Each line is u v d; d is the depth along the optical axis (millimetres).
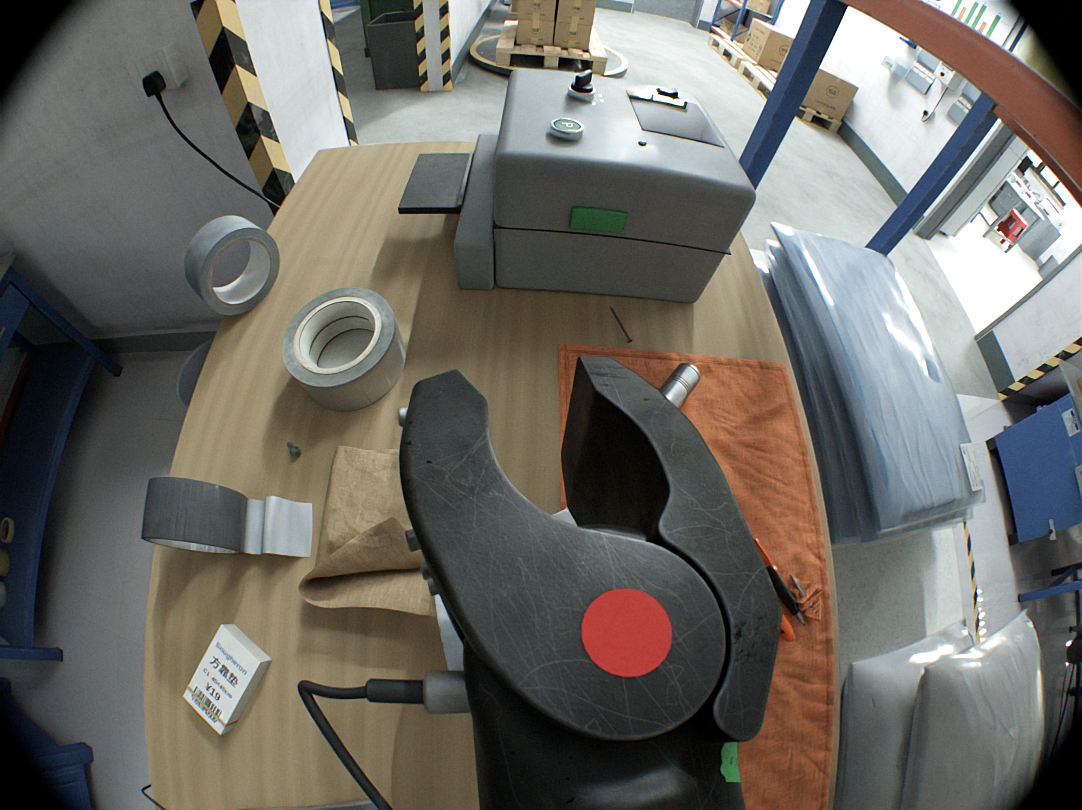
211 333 1139
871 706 311
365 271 438
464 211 394
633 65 2716
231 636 247
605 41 3026
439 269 446
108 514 924
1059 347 1070
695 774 57
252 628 270
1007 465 1207
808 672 287
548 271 407
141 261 788
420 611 271
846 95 2383
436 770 240
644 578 78
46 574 759
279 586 289
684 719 57
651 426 111
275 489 325
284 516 300
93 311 930
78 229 611
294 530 306
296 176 737
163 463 1037
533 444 366
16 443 780
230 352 379
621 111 342
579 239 366
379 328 346
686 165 305
